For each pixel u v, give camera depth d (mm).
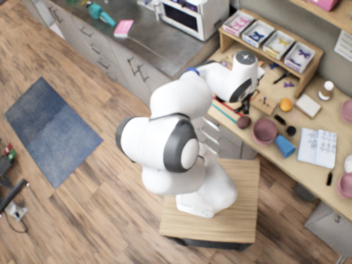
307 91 1452
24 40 3280
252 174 1264
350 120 1300
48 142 2468
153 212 2065
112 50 1920
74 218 2120
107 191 2189
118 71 2221
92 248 1992
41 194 2252
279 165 1301
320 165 1261
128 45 1622
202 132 1741
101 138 2407
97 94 2637
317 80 1474
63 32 2632
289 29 1403
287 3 1270
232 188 880
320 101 1413
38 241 2060
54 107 2642
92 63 2836
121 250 1961
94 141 2399
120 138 680
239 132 1405
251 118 1429
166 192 709
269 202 1970
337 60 1293
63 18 2227
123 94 2588
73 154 2372
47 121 2579
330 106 1391
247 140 1379
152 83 1839
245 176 1265
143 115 2454
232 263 1814
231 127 1423
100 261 1938
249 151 1835
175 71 1480
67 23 2255
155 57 1545
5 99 2843
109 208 2123
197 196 1120
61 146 2427
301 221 1864
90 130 2455
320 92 1396
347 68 1274
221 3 1418
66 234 2065
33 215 2172
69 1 1921
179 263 1867
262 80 1523
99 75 2743
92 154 2356
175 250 1915
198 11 1343
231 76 906
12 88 2900
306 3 975
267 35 1359
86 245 2007
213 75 931
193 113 703
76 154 2368
